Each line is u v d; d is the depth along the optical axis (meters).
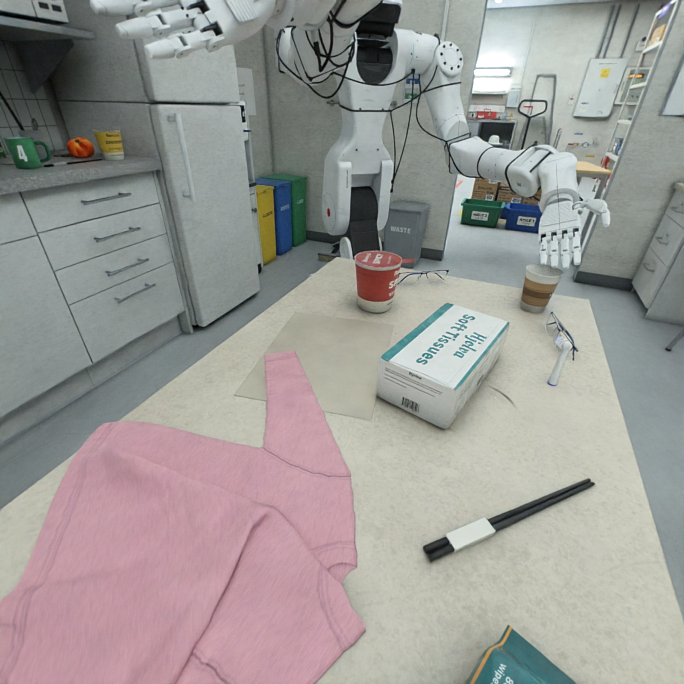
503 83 7.096
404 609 0.326
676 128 2.189
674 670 0.294
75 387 1.586
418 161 2.826
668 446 1.446
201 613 0.304
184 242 1.795
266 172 3.251
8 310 1.241
